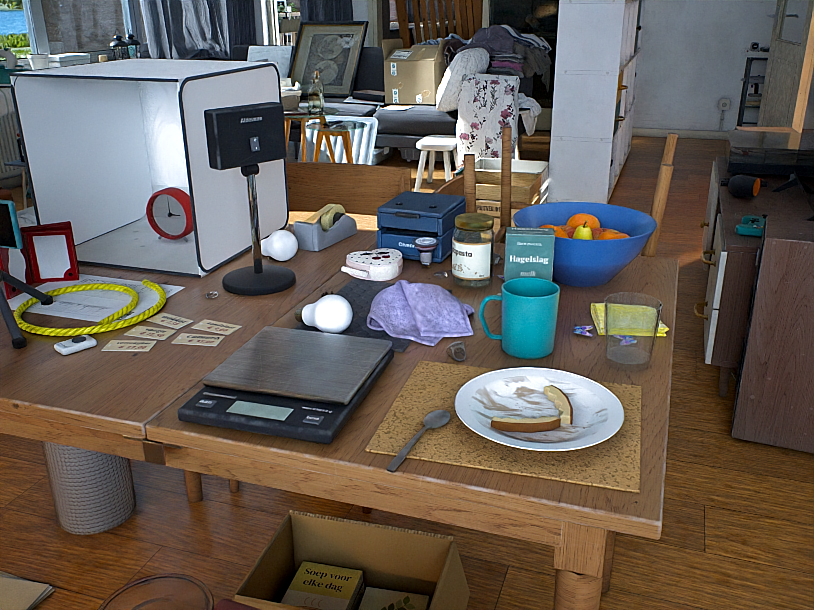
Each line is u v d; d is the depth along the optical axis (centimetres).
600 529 85.3
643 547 186.2
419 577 165.0
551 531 87.4
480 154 491.0
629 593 172.2
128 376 106.5
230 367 101.3
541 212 148.2
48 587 174.3
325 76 648.7
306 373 99.5
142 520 197.4
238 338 117.8
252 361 102.9
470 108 481.6
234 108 126.4
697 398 253.5
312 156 587.1
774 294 211.0
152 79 131.3
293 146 673.5
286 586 169.2
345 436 91.6
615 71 432.3
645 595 171.6
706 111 680.1
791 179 291.5
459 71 536.4
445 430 92.1
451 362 109.6
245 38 766.0
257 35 790.3
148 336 118.5
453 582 154.0
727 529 192.2
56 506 203.2
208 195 142.3
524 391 99.6
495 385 99.5
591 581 88.8
